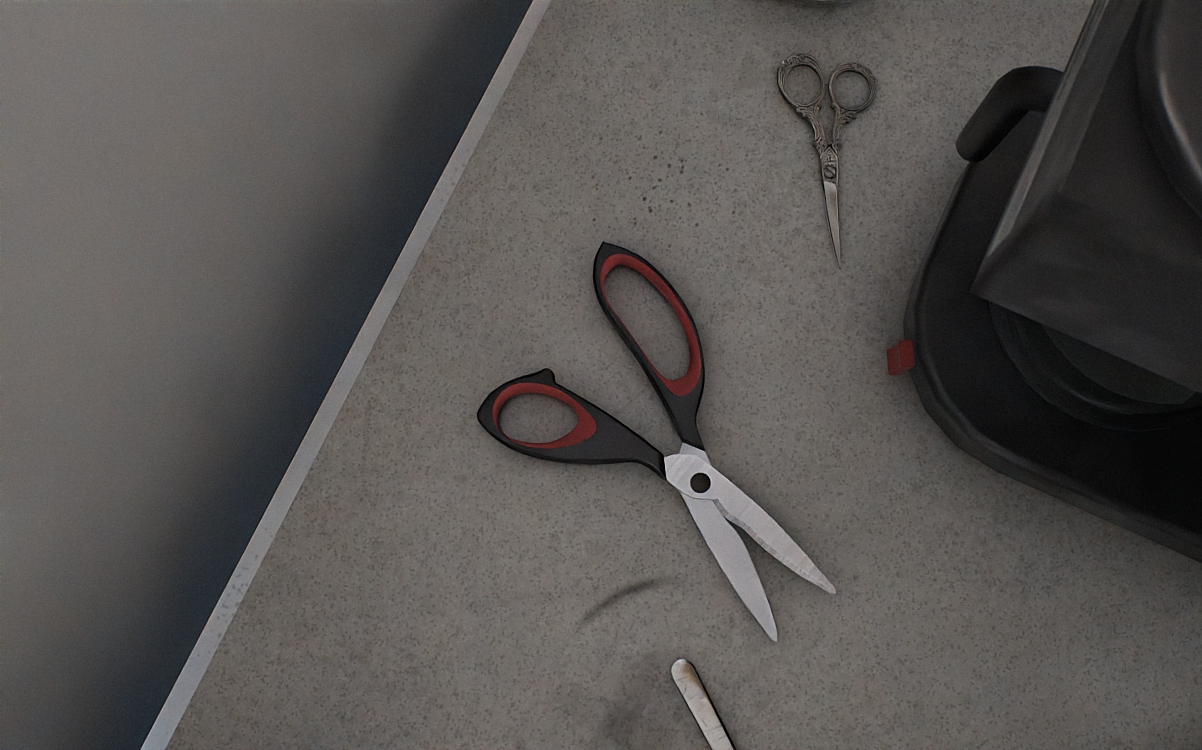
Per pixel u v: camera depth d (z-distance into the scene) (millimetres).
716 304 683
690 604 652
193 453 668
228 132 550
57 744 666
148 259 532
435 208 1640
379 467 666
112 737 738
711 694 644
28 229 443
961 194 658
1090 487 627
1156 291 397
